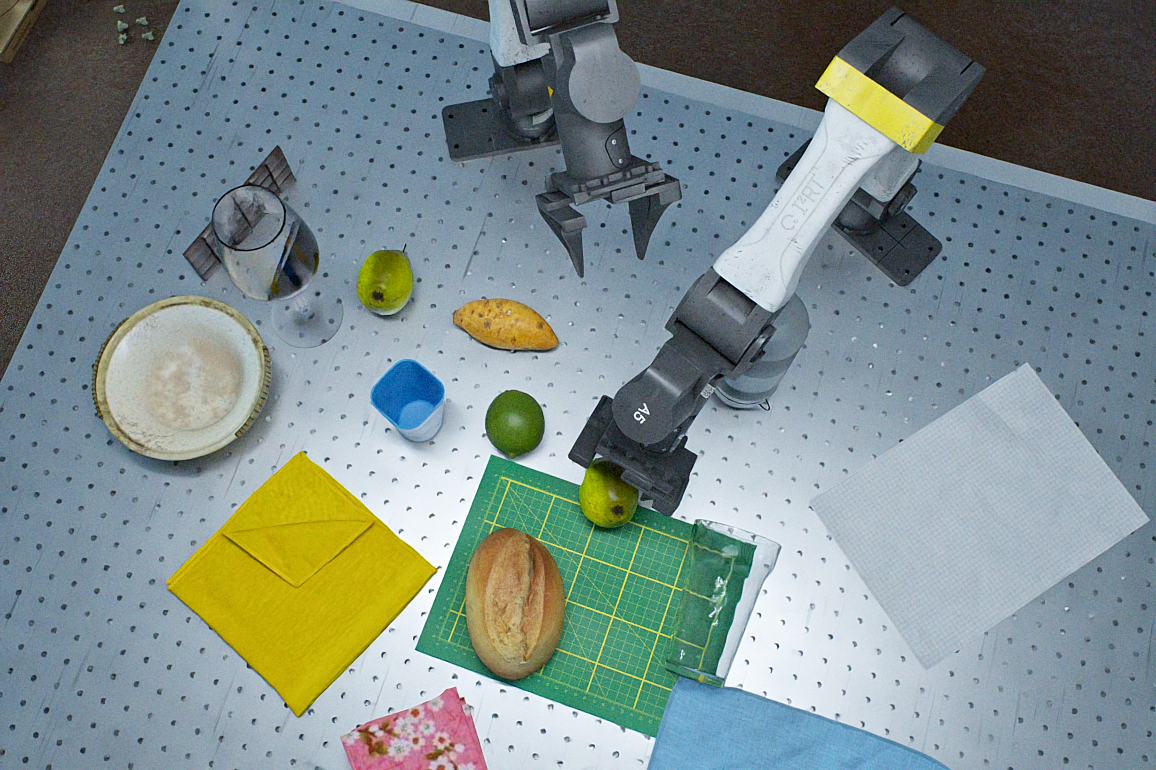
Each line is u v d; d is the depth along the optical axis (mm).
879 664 1162
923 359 1256
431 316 1262
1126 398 1244
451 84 1343
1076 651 1167
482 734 1139
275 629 1157
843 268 1283
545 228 1293
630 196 953
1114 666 1164
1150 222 1306
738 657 1162
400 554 1179
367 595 1167
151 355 1216
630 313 1265
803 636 1169
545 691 1148
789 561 1190
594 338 1257
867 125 871
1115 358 1256
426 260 1288
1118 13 2369
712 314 968
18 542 1187
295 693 1138
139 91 1336
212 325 1208
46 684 1148
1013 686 1157
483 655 1108
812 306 1278
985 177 1320
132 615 1168
